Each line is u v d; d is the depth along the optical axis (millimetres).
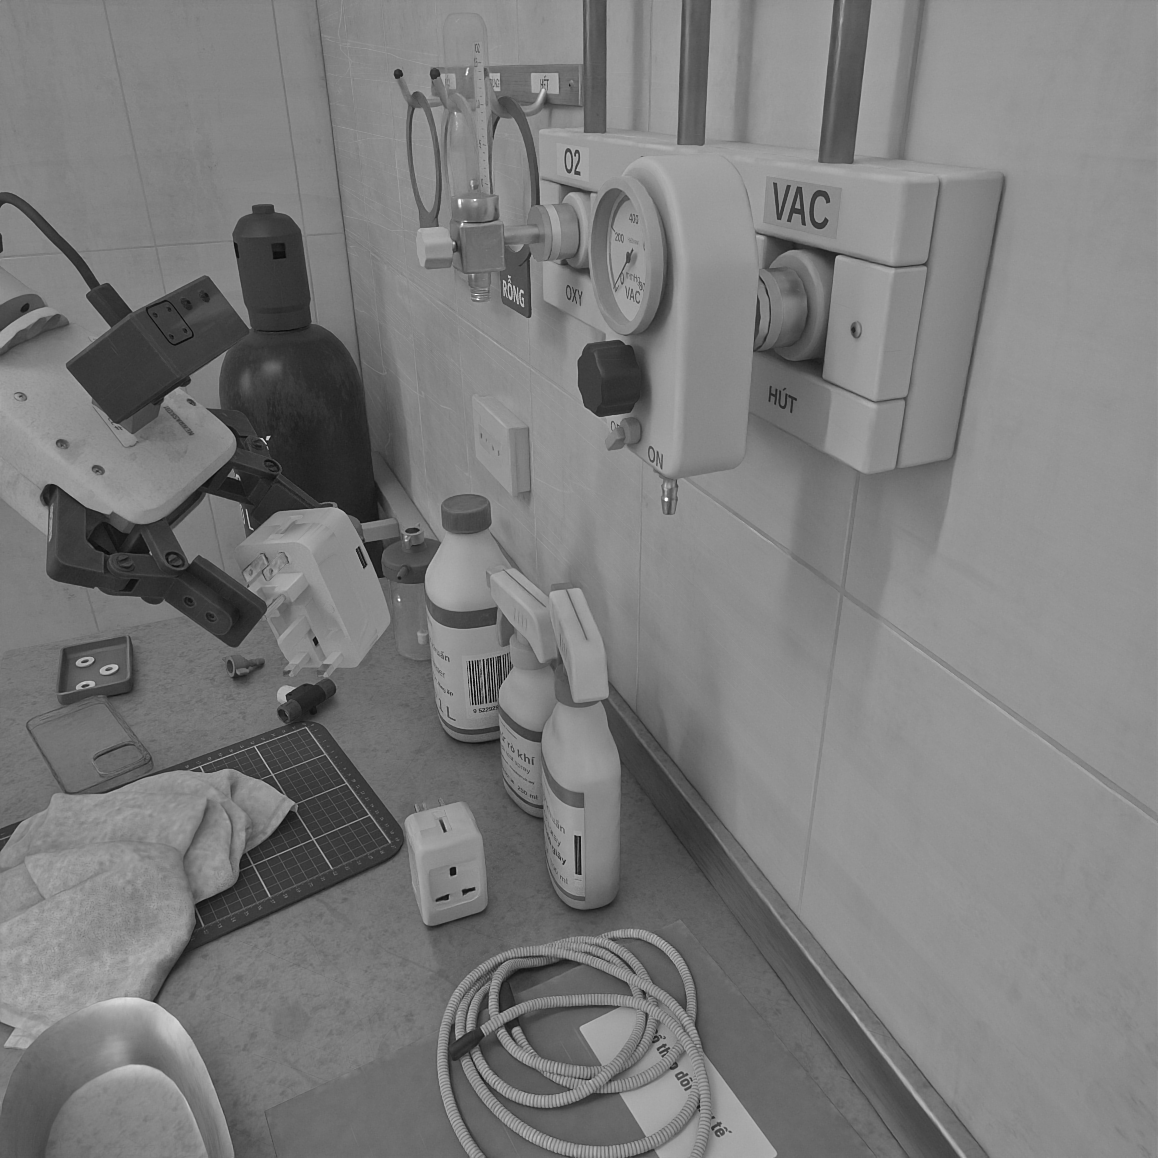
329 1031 631
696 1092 566
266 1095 592
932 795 490
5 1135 534
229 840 749
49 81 1470
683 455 404
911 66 409
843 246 395
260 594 481
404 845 781
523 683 760
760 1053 595
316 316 1773
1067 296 359
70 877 699
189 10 1499
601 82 607
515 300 821
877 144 436
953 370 405
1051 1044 445
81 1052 596
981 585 429
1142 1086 400
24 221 1536
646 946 668
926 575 462
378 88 1286
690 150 493
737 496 614
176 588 441
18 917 666
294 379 1458
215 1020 639
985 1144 506
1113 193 334
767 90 504
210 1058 614
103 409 421
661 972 649
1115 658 371
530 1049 591
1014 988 461
